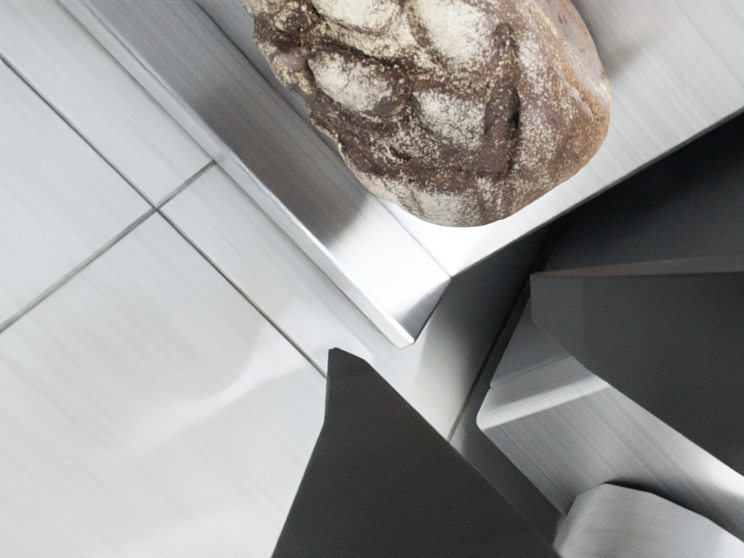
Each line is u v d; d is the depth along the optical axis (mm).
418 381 390
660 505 281
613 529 283
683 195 342
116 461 279
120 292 308
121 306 305
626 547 273
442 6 217
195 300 328
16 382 269
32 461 262
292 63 247
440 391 397
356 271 365
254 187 354
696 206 323
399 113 240
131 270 315
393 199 266
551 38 232
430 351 405
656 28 280
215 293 336
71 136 325
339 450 69
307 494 61
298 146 377
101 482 273
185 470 293
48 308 287
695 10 270
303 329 358
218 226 352
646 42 284
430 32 221
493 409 317
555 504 330
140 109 353
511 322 460
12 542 249
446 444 63
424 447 64
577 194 338
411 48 228
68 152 321
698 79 284
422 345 403
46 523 257
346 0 221
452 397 401
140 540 273
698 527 272
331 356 112
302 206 361
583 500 309
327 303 374
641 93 297
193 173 356
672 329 103
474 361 424
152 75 340
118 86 351
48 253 296
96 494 270
